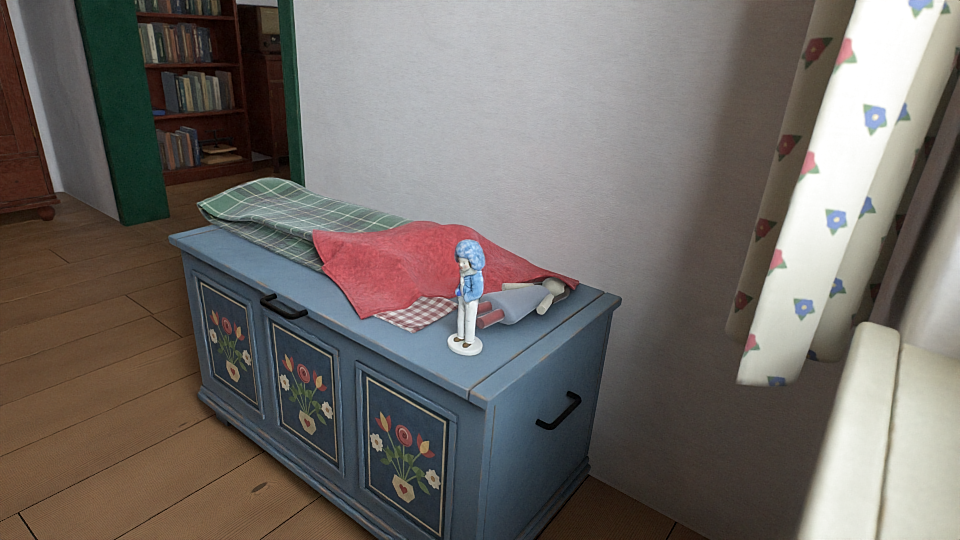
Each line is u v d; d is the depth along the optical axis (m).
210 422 1.584
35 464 1.403
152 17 3.483
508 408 0.944
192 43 3.527
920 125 0.522
